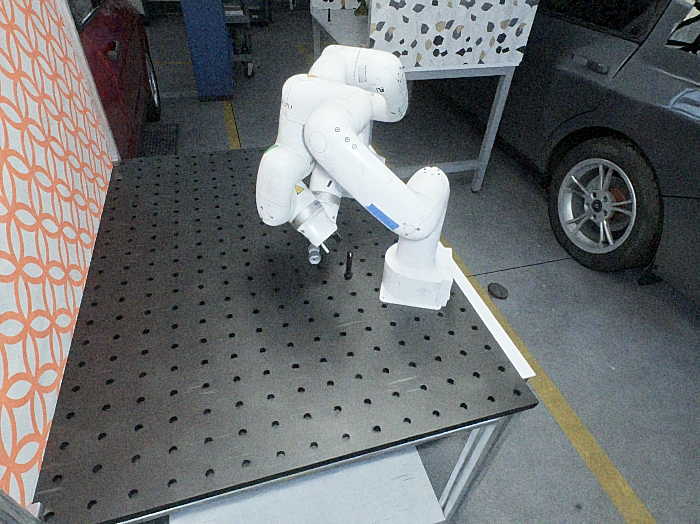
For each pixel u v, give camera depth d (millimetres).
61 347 751
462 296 922
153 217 1096
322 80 728
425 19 1950
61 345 752
